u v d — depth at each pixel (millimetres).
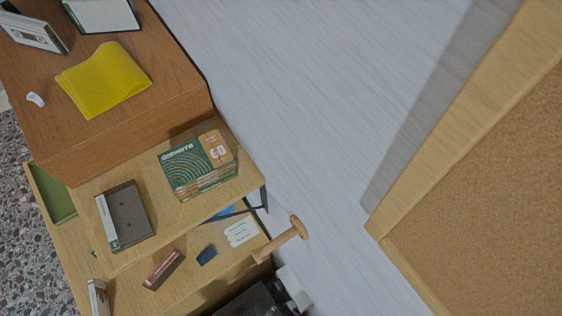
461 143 148
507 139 133
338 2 195
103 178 629
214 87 602
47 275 1623
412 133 199
